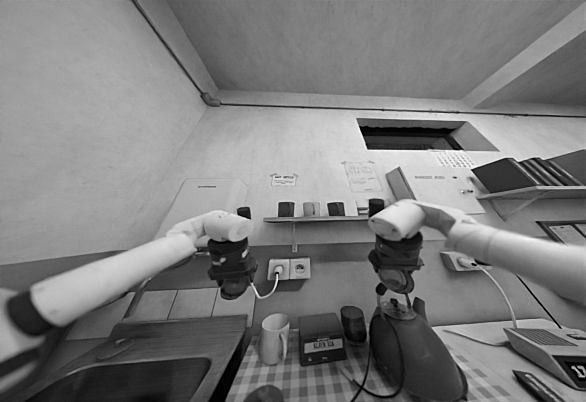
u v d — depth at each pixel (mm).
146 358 366
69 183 452
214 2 796
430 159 957
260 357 366
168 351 385
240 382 312
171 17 818
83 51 483
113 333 436
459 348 400
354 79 1234
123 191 591
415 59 1095
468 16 874
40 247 401
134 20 633
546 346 343
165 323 454
